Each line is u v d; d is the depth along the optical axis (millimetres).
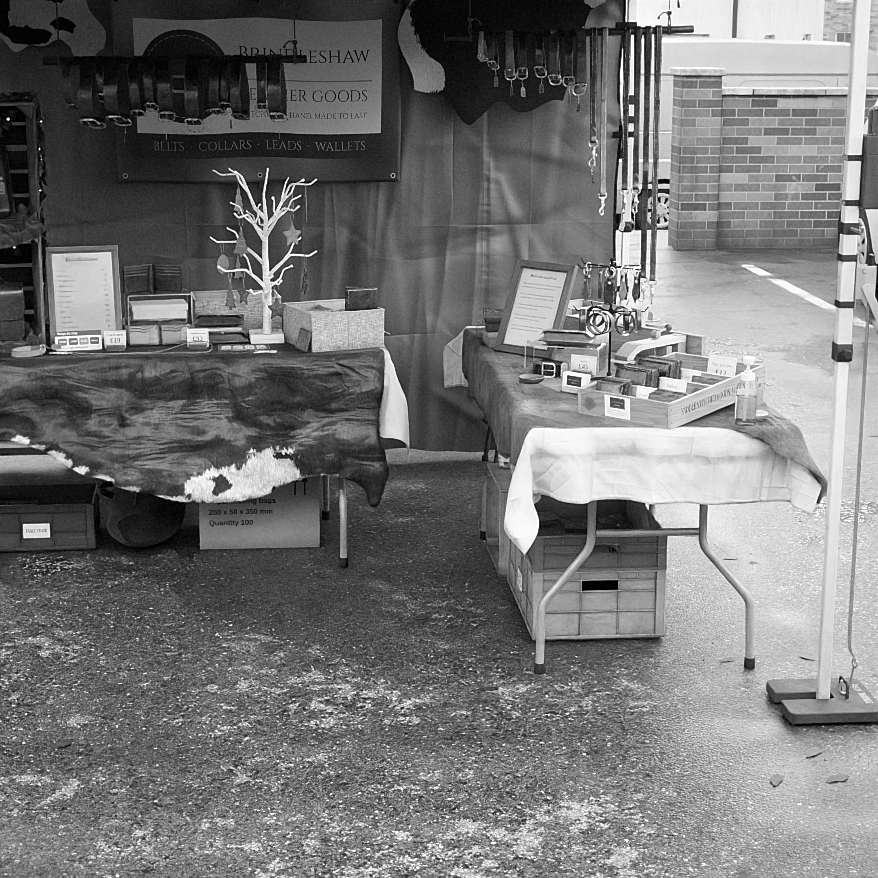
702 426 4888
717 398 5001
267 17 7203
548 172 7494
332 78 7280
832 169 14796
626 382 5017
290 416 5930
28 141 6039
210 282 7463
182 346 6049
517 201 7520
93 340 5986
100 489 6347
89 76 5743
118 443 5859
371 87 7302
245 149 7311
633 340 5916
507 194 7501
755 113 14637
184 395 5864
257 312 6300
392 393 5947
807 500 4825
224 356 5870
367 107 7319
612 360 5584
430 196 7474
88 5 7172
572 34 5876
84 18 7114
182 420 5873
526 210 7529
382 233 7484
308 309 6173
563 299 5856
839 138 14744
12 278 6204
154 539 6243
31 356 5832
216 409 5890
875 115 11548
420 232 7500
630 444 4857
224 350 5967
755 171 14742
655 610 5419
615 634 5430
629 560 5383
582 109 7444
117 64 5751
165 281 6245
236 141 7299
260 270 7478
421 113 7391
